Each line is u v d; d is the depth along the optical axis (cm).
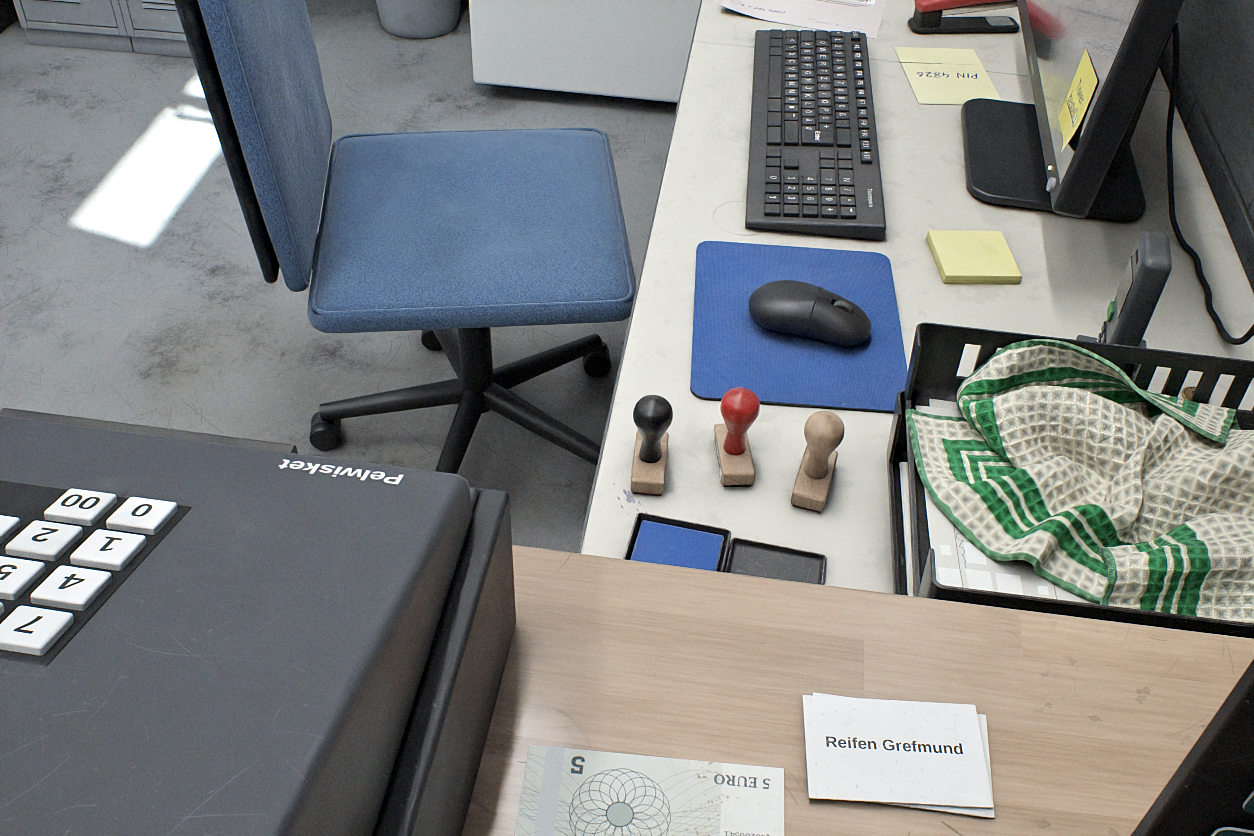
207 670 37.3
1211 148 134.2
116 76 288.8
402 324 153.9
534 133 184.4
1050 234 120.1
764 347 104.7
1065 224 121.5
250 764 33.7
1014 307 110.9
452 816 49.0
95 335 216.8
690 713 57.0
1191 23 144.7
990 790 54.0
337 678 37.5
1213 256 118.4
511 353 217.0
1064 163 103.6
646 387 100.9
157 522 44.3
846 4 158.5
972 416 85.9
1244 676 32.3
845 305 103.8
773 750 55.7
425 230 164.2
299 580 42.2
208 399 205.3
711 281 111.5
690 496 91.9
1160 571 74.0
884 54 148.2
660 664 59.0
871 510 91.4
